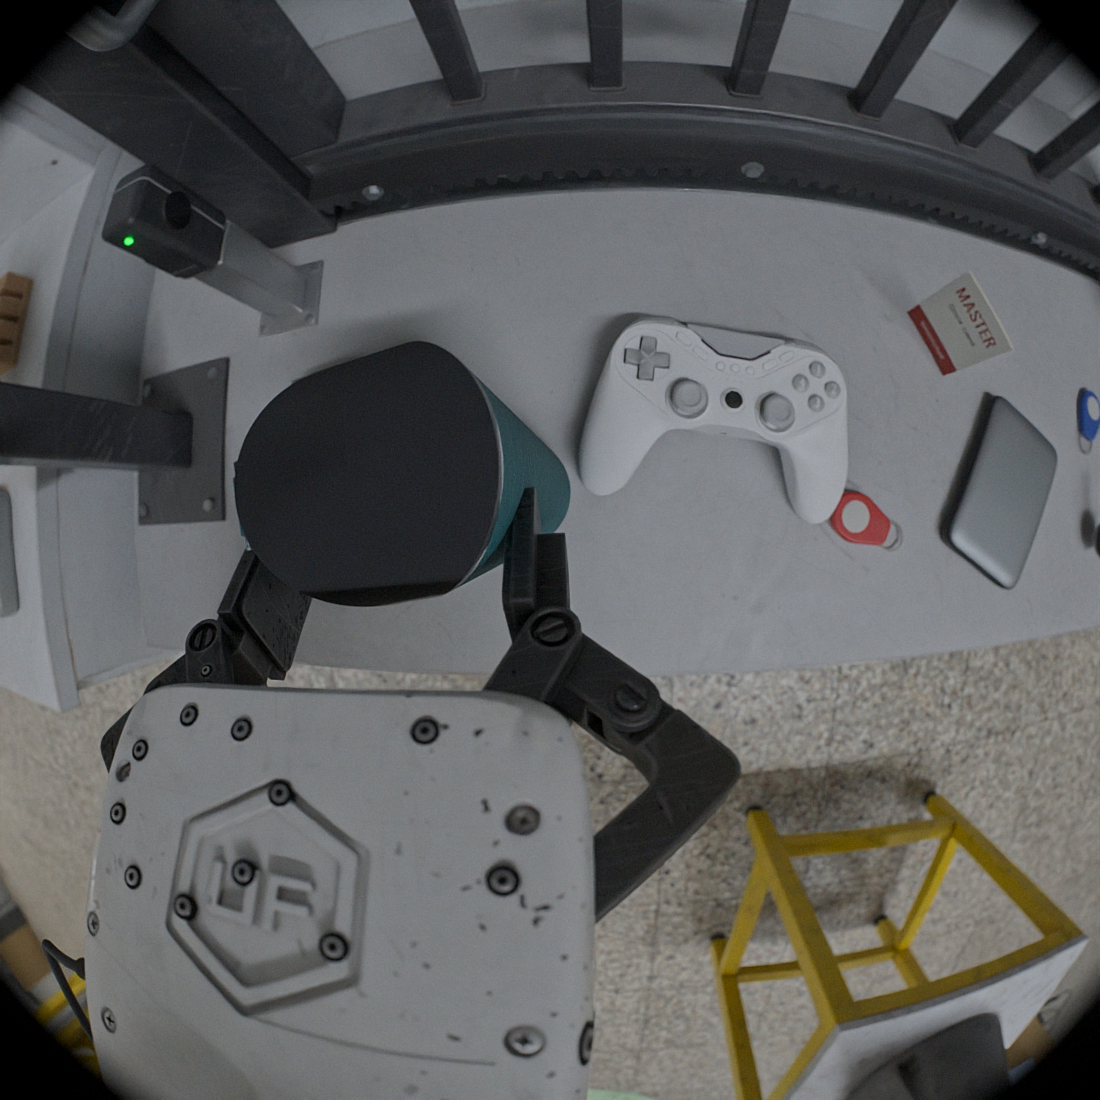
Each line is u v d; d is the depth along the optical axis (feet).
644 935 2.969
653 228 0.993
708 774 0.310
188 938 0.175
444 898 0.208
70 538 0.984
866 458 0.983
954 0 0.288
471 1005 0.170
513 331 1.032
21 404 0.567
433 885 0.212
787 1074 1.241
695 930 2.936
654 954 2.974
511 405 1.041
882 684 2.743
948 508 0.969
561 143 0.770
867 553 0.994
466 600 1.071
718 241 0.982
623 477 0.965
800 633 1.016
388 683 3.000
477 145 0.782
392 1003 0.167
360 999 0.167
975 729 2.690
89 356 0.998
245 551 0.444
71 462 0.732
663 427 0.897
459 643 1.078
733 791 2.858
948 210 0.739
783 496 1.004
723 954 2.692
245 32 0.399
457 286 1.036
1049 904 1.309
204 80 0.477
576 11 0.958
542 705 0.292
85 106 0.362
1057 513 0.933
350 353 1.064
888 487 0.981
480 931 0.197
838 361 0.976
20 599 0.886
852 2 0.775
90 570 1.057
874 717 2.757
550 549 0.451
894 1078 0.970
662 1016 3.011
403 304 1.048
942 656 2.696
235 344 1.090
